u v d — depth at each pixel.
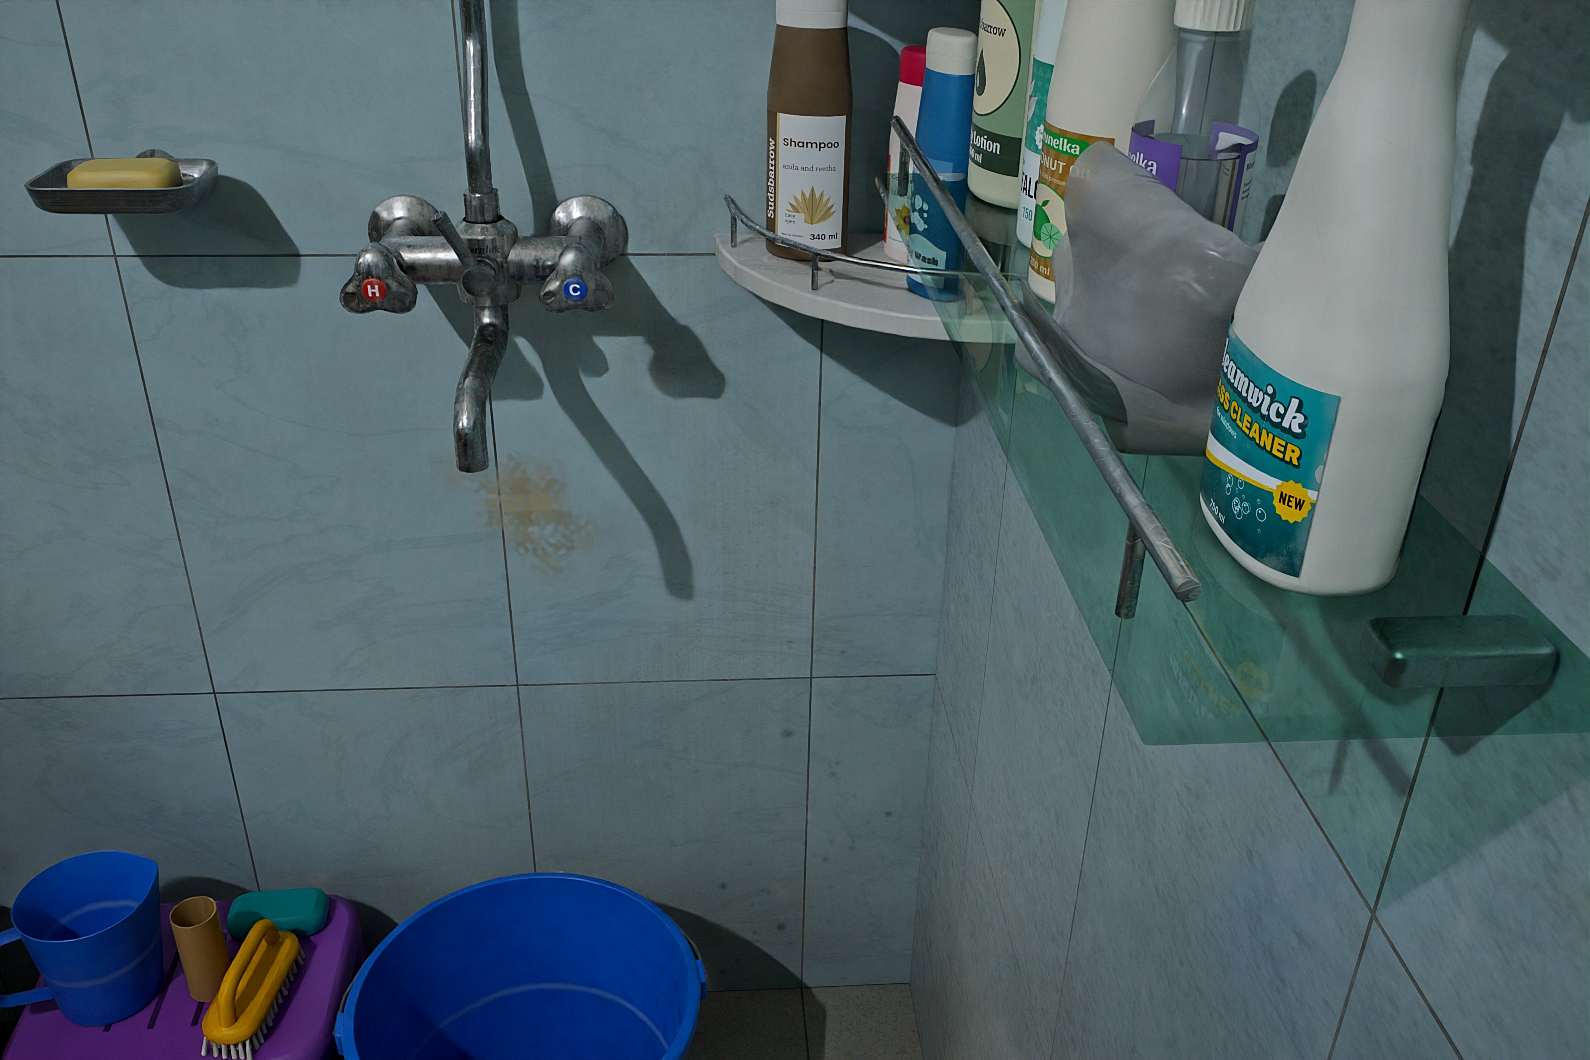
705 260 1.188
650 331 1.215
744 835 1.507
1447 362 0.364
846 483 1.304
